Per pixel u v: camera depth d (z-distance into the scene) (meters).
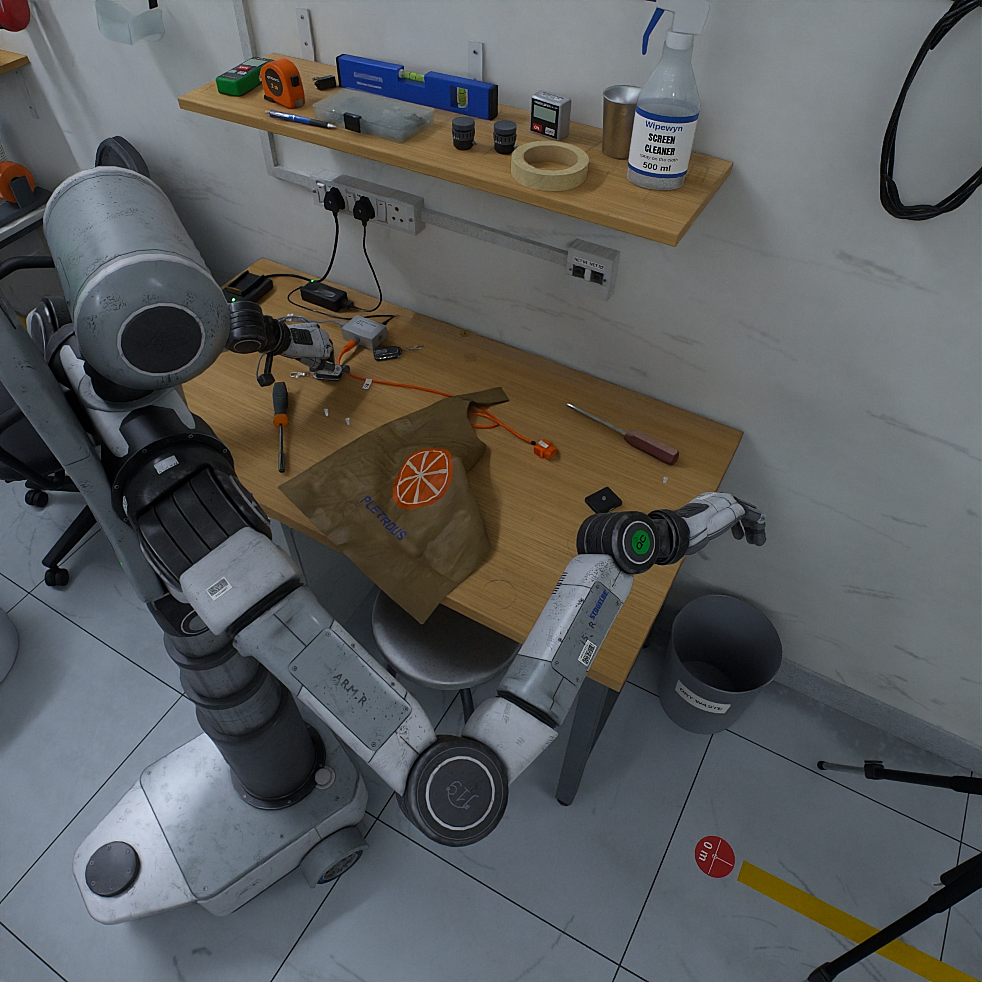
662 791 1.718
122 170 0.728
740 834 1.655
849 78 0.955
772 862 1.615
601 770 1.750
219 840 1.425
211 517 0.678
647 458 1.371
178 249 0.650
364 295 1.693
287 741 1.345
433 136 1.140
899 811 1.687
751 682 1.794
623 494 1.313
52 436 0.636
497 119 1.185
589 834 1.654
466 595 1.172
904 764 1.760
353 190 1.476
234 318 1.254
